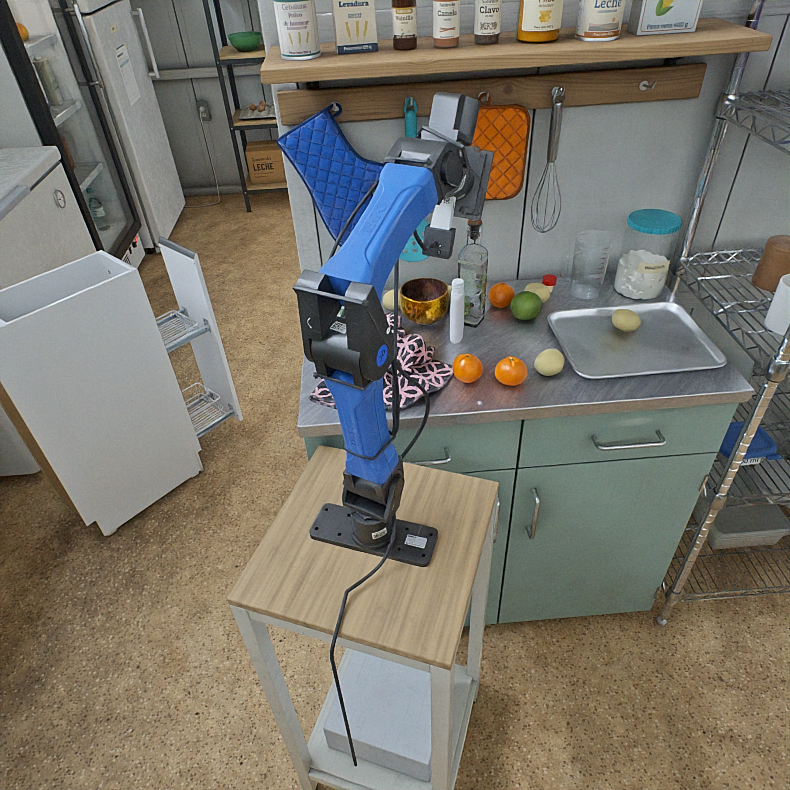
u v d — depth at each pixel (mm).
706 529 1416
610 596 1570
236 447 2318
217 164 4248
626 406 1113
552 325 1268
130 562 1932
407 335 1251
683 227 1420
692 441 1214
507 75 1182
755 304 1576
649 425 1176
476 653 1380
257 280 3331
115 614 1793
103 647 1715
